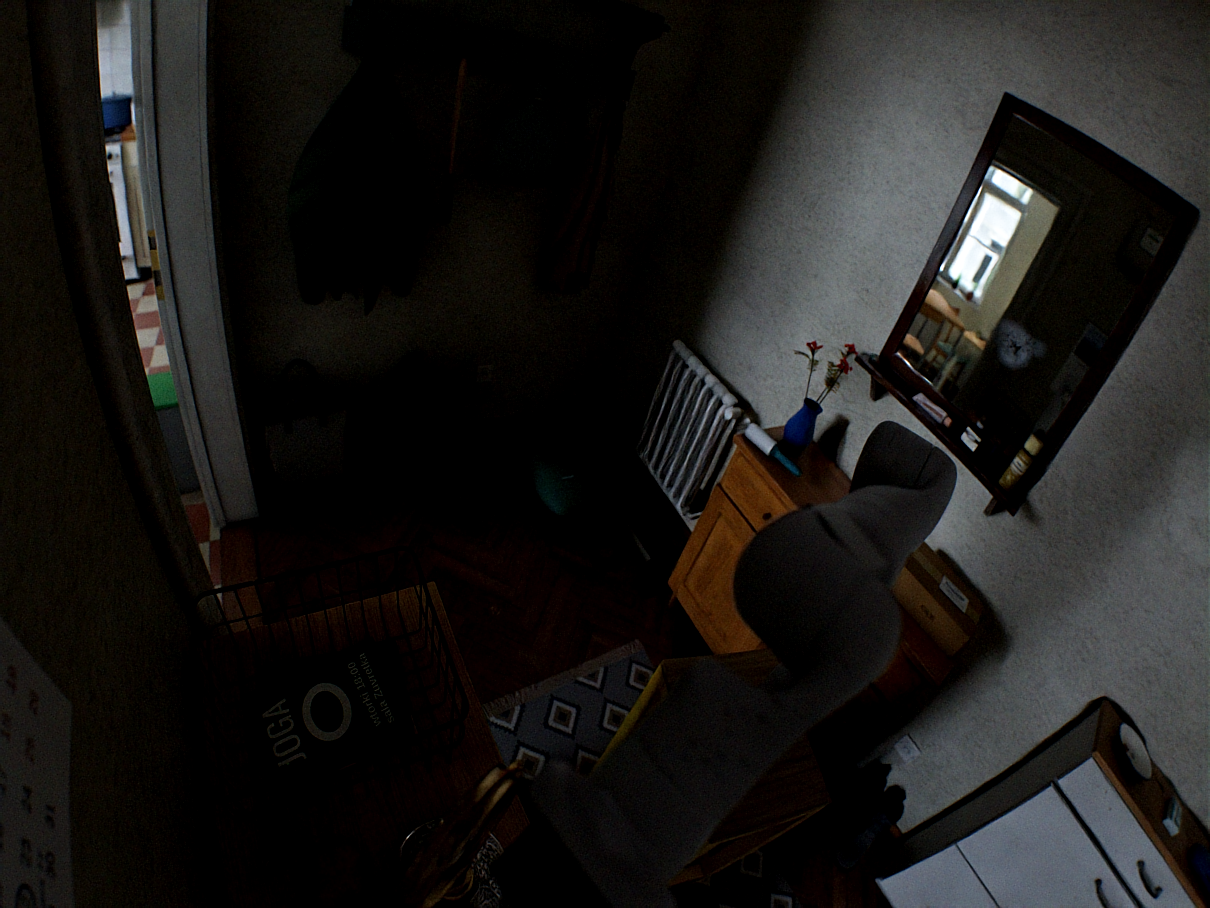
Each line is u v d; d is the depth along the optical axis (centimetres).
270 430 170.4
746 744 24.0
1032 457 109.2
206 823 48.7
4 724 16.7
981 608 124.3
